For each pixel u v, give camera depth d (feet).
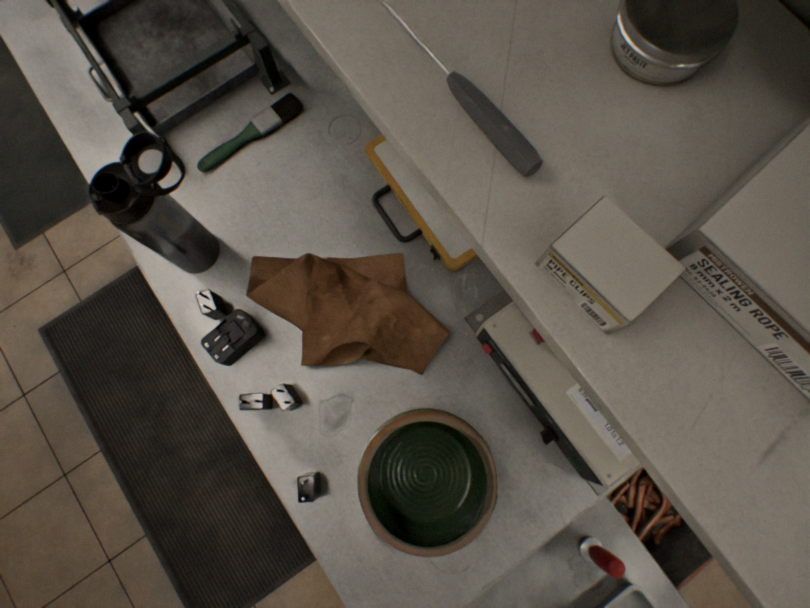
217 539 4.878
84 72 2.865
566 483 2.298
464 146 1.068
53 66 2.880
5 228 5.684
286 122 2.755
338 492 2.316
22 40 2.928
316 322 2.433
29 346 5.373
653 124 1.069
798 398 0.934
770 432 0.921
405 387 2.415
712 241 0.854
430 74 1.110
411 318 2.289
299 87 2.803
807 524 0.884
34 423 5.186
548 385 2.091
